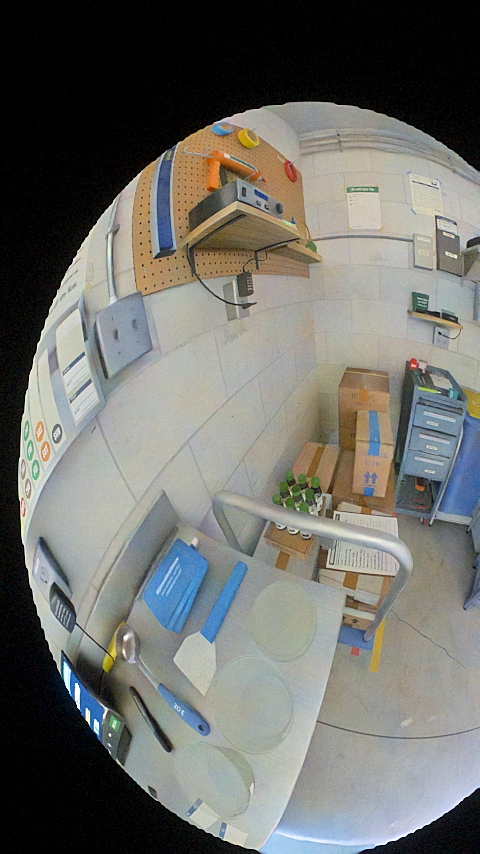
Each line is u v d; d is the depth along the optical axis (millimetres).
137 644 231
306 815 330
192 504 528
